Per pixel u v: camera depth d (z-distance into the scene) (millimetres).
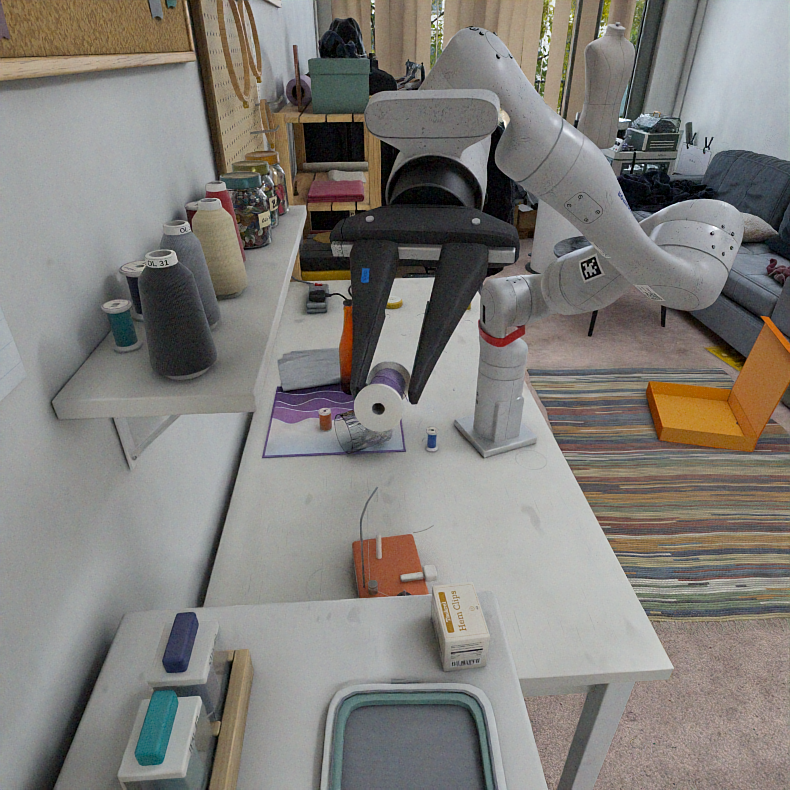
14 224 440
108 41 593
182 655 404
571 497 1024
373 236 388
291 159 2398
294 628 544
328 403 1293
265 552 918
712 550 1883
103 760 444
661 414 2566
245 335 583
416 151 396
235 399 487
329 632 540
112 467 593
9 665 413
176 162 847
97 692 491
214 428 1002
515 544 929
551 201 564
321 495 1034
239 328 598
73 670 501
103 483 572
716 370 2916
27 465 445
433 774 432
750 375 2468
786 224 3268
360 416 301
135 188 685
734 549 1886
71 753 449
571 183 539
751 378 2453
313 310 1727
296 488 1050
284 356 1495
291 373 1411
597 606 826
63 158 518
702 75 4654
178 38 835
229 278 650
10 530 421
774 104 3873
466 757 442
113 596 584
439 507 1005
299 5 3089
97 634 547
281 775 434
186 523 827
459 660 498
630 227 561
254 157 927
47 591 465
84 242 552
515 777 432
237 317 622
